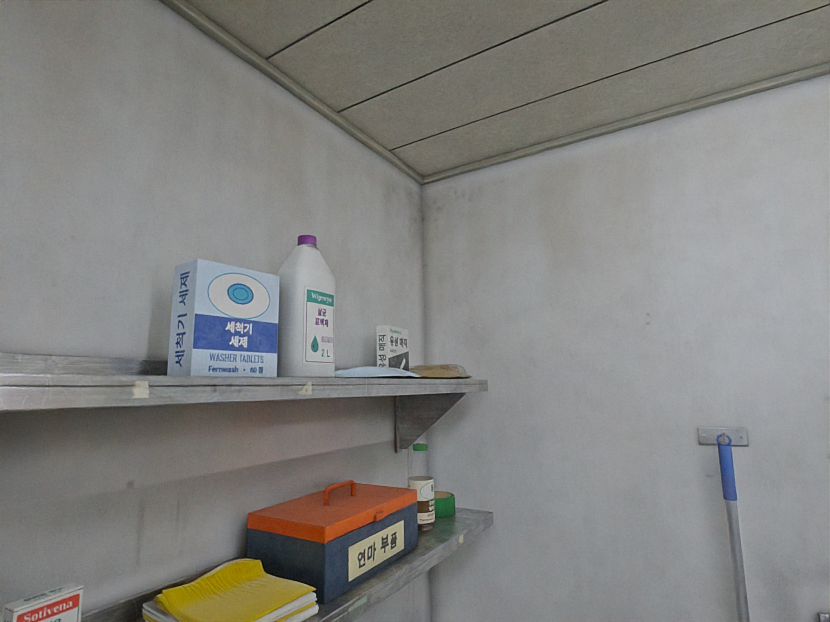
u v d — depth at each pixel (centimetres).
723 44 101.2
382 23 94.3
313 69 107.8
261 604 66.9
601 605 119.7
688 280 119.0
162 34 85.8
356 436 122.5
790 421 104.3
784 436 104.5
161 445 78.1
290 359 87.2
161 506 77.0
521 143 142.7
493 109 124.7
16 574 59.8
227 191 95.0
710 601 107.7
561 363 133.4
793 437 103.7
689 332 117.4
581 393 129.4
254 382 64.0
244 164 99.5
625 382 123.8
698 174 120.9
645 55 104.4
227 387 60.2
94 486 68.8
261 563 78.6
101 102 75.2
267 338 81.7
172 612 64.5
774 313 108.5
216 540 85.0
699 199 120.0
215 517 85.3
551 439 132.1
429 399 134.4
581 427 128.2
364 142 137.6
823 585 97.6
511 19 93.7
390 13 91.8
